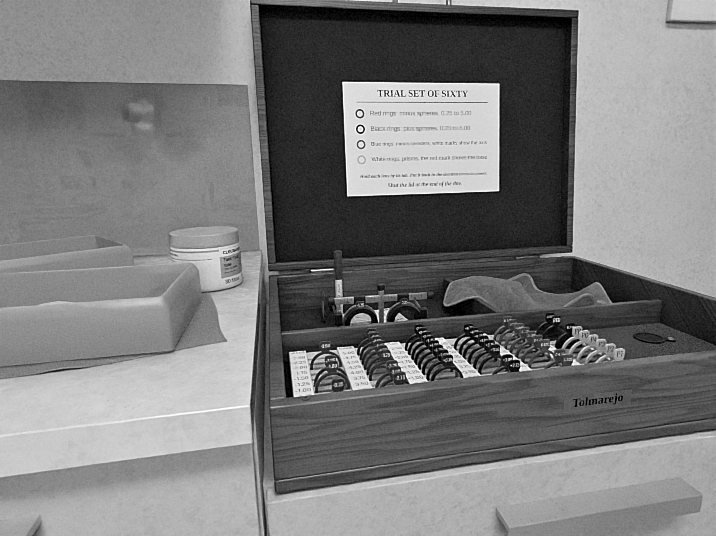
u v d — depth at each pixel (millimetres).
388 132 832
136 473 329
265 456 435
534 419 417
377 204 844
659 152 1009
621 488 448
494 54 853
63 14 742
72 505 325
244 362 382
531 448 424
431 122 845
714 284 1120
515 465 420
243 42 801
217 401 320
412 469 404
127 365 381
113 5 753
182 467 335
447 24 829
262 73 761
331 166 820
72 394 334
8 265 578
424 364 516
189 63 792
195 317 495
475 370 518
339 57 800
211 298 564
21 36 738
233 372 364
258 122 770
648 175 1017
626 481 450
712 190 1058
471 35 840
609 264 1049
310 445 379
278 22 774
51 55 752
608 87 952
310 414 372
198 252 579
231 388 338
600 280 821
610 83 951
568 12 850
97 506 329
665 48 957
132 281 537
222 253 592
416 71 829
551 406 418
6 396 334
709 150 1033
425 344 542
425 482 405
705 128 1018
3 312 372
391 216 852
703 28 964
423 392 388
